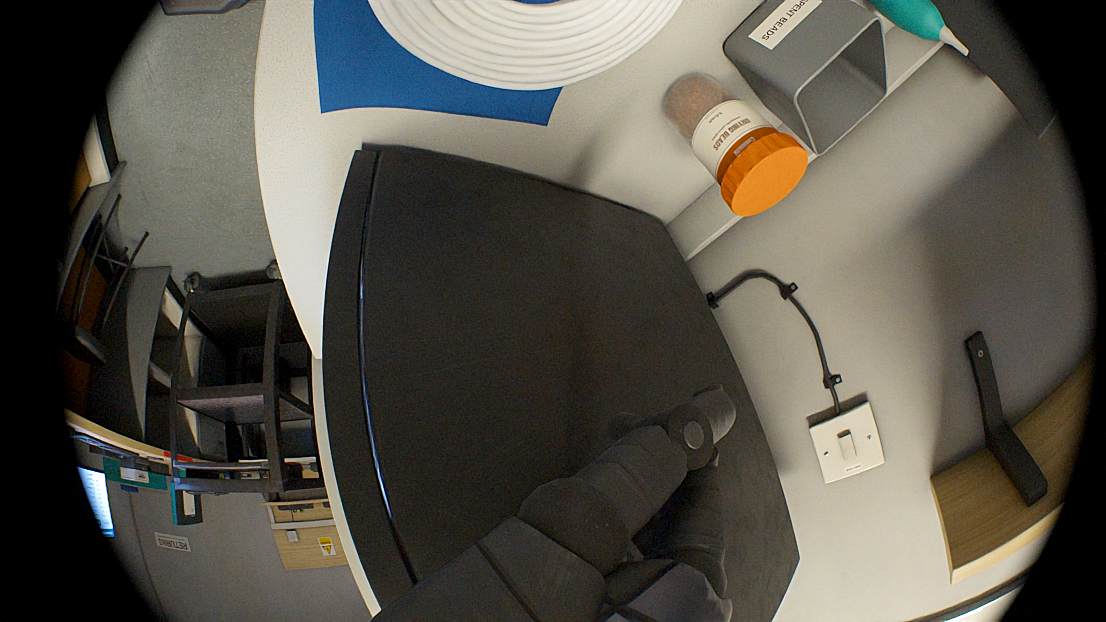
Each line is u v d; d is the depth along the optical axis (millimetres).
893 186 183
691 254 388
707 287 398
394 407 102
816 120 191
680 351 243
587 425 153
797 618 205
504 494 109
